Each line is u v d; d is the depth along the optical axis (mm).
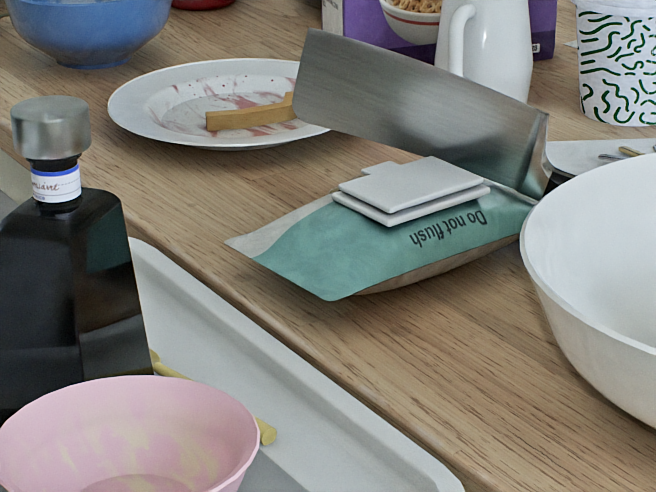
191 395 835
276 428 894
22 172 1403
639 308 899
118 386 841
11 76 1385
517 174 1032
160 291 1045
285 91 1312
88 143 841
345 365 911
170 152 1216
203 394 831
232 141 1183
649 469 808
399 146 1051
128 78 1375
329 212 994
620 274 911
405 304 979
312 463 860
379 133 1051
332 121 1058
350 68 1034
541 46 1393
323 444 878
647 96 1237
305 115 1062
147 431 841
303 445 877
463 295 989
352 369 907
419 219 982
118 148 1225
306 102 1057
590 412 859
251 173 1175
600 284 898
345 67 1034
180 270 1040
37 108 838
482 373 900
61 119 823
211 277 1021
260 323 975
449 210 994
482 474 808
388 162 1031
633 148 1203
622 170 922
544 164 1020
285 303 983
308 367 921
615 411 860
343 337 941
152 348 981
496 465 814
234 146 1204
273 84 1319
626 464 813
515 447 829
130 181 1165
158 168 1187
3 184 1453
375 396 880
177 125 1254
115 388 840
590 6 1217
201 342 987
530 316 962
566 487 795
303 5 1566
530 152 1019
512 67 1251
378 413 878
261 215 1105
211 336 991
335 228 979
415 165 1025
